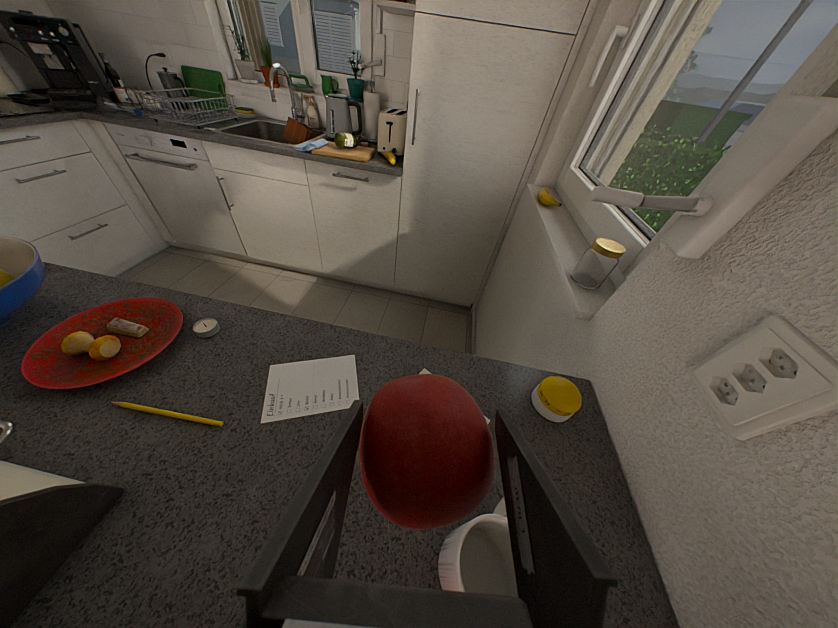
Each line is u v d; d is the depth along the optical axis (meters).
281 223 1.698
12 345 0.432
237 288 1.854
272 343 0.492
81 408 0.376
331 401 0.424
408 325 1.785
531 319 0.868
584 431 0.437
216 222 1.797
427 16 0.962
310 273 2.044
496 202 1.364
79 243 1.536
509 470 0.101
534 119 1.106
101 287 0.543
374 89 1.660
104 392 0.396
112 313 0.485
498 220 1.427
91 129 1.487
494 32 0.958
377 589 0.053
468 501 0.104
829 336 0.227
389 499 0.106
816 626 0.203
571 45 0.946
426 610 0.050
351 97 1.622
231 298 1.779
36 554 0.247
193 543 0.292
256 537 0.301
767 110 0.372
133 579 0.269
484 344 1.431
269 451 0.364
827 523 0.208
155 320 0.492
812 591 0.209
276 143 1.395
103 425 0.364
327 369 0.465
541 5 0.896
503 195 1.335
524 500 0.087
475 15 0.939
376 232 1.616
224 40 1.615
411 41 1.412
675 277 0.383
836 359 0.221
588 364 0.534
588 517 0.351
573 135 1.013
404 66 1.486
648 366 0.396
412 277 1.805
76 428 0.358
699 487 0.298
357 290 1.983
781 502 0.234
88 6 1.564
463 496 0.103
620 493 0.376
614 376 0.458
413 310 1.895
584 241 0.796
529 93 1.054
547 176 1.124
